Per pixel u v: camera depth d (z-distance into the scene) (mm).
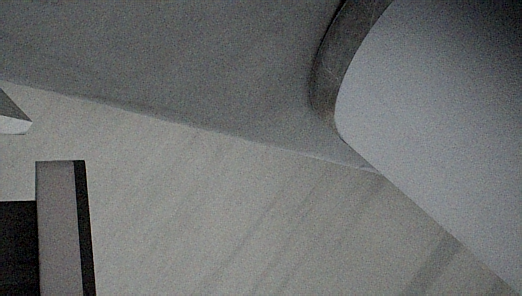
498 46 271
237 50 275
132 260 481
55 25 222
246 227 454
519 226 264
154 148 482
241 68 281
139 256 479
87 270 132
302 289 437
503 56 270
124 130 492
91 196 497
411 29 281
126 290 480
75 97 242
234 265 454
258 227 451
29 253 138
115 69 245
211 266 460
